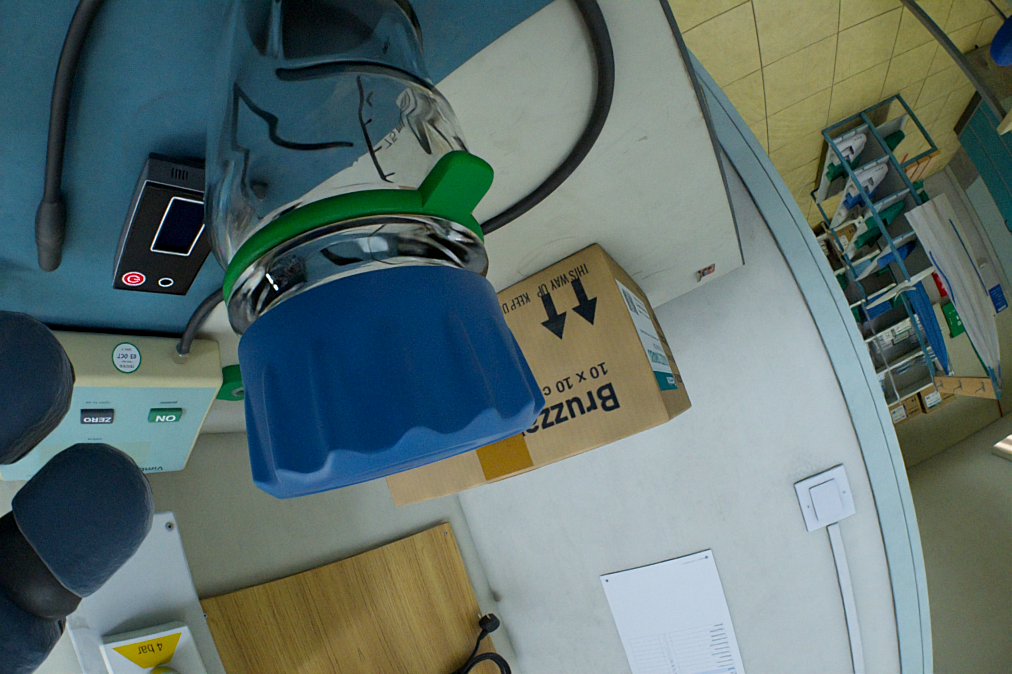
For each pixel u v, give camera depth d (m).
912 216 1.701
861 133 1.901
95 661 0.181
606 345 0.364
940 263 1.612
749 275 0.657
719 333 0.678
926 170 1.797
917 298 2.290
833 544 0.537
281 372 0.059
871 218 1.974
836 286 0.571
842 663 0.493
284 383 0.058
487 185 0.074
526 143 0.227
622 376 0.356
